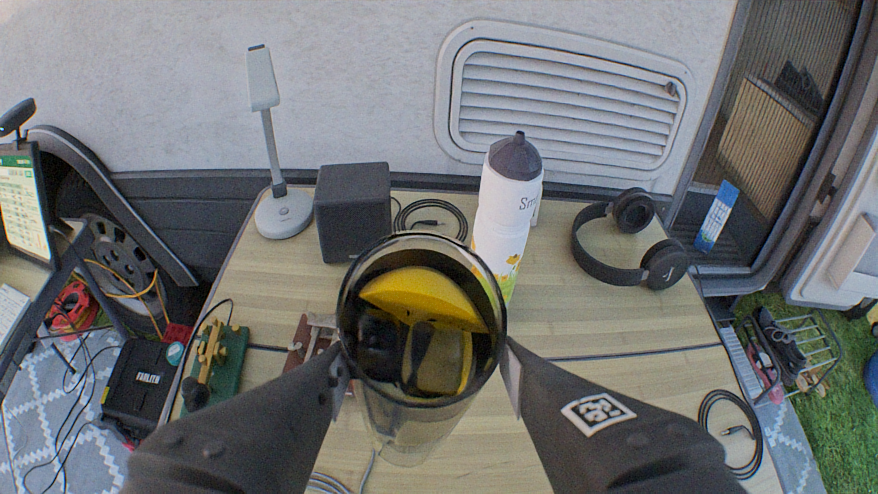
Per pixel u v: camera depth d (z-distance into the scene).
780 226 0.867
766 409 1.071
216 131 0.608
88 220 0.795
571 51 0.553
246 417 0.069
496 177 0.338
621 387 0.406
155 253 0.732
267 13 0.498
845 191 0.639
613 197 0.722
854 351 1.231
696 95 0.601
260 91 0.353
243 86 0.564
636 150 0.660
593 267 0.522
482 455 0.344
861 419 0.952
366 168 0.497
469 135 0.645
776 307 1.475
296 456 0.073
